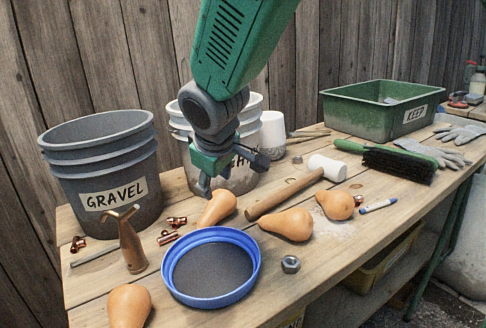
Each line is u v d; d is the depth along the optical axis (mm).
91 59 748
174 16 829
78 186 546
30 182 762
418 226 1075
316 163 782
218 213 621
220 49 261
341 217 588
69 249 595
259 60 272
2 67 637
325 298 997
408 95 1206
